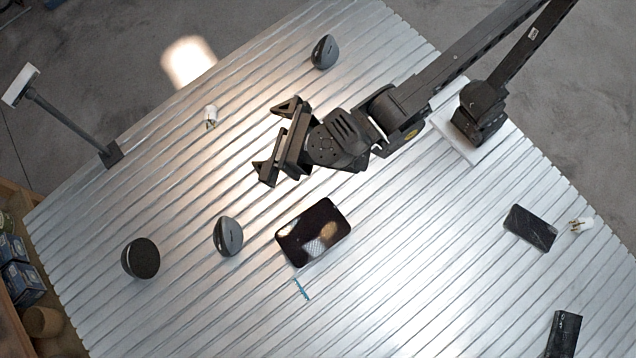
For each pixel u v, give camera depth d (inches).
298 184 40.81
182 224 40.05
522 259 37.06
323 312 37.23
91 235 40.17
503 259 37.19
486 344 34.98
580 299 35.47
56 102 86.65
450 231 38.32
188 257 38.97
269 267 38.29
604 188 73.34
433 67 23.27
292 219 38.11
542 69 81.86
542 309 35.55
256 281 37.96
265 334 36.44
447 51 23.08
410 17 87.31
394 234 39.04
